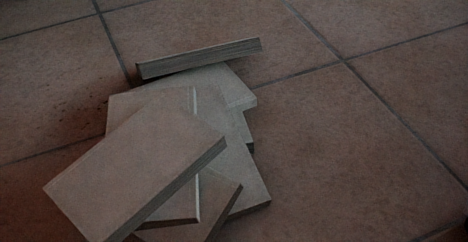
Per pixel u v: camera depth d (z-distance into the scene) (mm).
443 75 776
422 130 692
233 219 600
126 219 507
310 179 639
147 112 596
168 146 557
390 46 836
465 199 603
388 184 627
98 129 721
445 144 671
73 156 685
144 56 844
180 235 550
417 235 571
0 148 701
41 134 719
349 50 832
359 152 668
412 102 734
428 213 592
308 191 625
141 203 516
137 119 591
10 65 844
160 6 958
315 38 860
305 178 640
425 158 655
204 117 649
